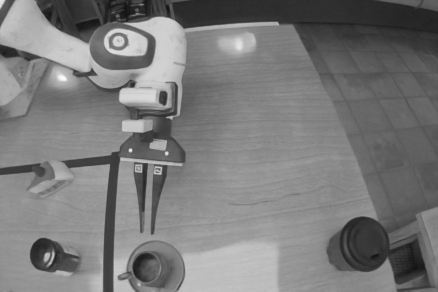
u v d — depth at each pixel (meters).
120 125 0.643
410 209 1.327
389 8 2.177
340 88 1.853
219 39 0.825
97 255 0.469
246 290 0.435
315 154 0.584
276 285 0.437
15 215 0.508
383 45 2.185
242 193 0.539
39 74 0.771
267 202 0.527
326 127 0.624
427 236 0.693
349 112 1.726
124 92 0.358
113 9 1.668
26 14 0.310
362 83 1.886
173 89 0.402
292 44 0.807
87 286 0.433
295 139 0.607
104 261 0.462
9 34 0.299
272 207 0.520
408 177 1.439
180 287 0.439
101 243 0.483
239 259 0.467
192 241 0.487
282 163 0.574
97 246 0.479
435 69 2.027
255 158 0.582
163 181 0.432
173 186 0.551
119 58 0.360
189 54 0.786
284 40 0.819
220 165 0.575
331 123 0.630
